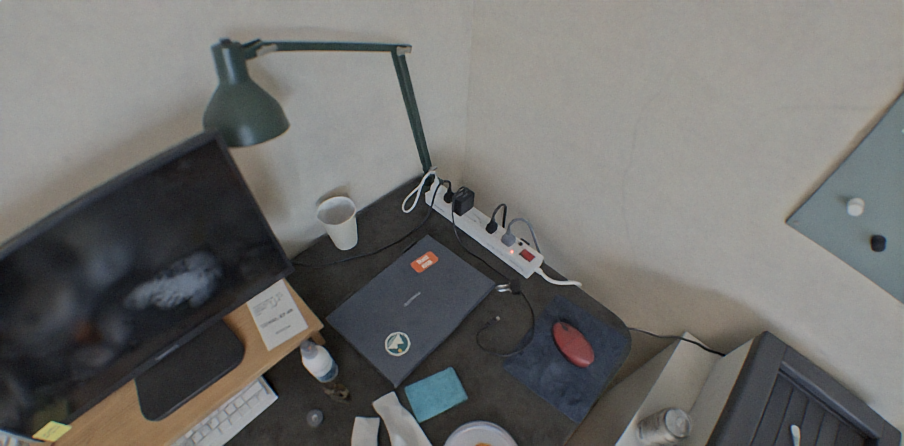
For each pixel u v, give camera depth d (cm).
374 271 81.8
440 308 74.0
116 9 35.9
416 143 86.4
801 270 58.8
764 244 62.0
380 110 78.9
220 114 45.5
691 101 58.1
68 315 37.7
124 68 40.5
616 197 82.3
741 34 46.6
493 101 92.4
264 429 60.9
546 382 66.8
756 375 59.6
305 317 64.5
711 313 80.1
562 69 72.9
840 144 44.3
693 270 77.6
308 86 62.9
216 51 42.2
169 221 41.5
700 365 80.3
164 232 41.8
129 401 53.8
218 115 45.6
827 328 59.9
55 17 31.6
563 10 64.8
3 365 33.8
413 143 93.8
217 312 56.2
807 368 60.0
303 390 65.4
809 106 45.0
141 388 54.1
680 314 87.5
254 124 47.1
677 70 56.8
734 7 45.1
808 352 65.5
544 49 73.0
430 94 87.1
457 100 95.9
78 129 40.2
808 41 40.6
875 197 43.1
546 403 64.7
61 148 39.7
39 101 35.0
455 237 88.0
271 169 67.7
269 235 54.7
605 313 76.0
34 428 41.1
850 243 49.0
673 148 65.6
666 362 82.0
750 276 67.7
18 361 35.2
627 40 59.9
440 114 94.4
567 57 70.4
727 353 82.5
